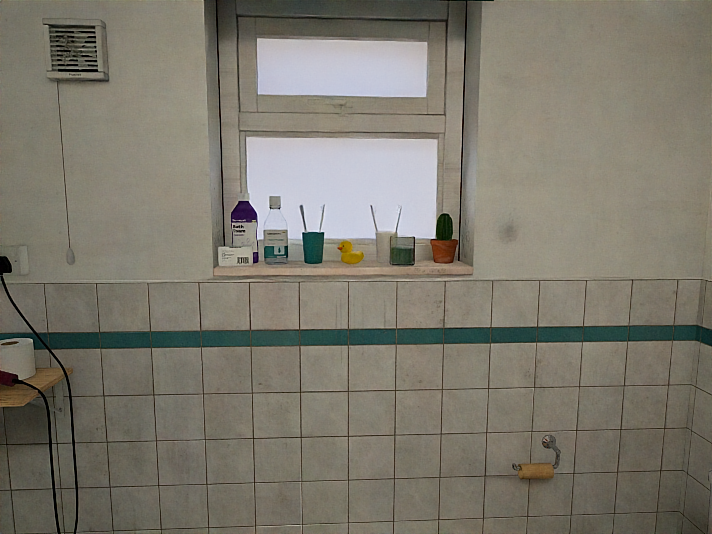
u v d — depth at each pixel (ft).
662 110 4.907
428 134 5.380
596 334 5.159
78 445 4.996
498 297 5.044
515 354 5.137
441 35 5.250
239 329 4.933
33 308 4.789
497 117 4.822
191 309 4.879
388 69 5.352
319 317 4.964
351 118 5.272
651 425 5.333
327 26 5.172
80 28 4.421
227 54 5.115
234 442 5.087
